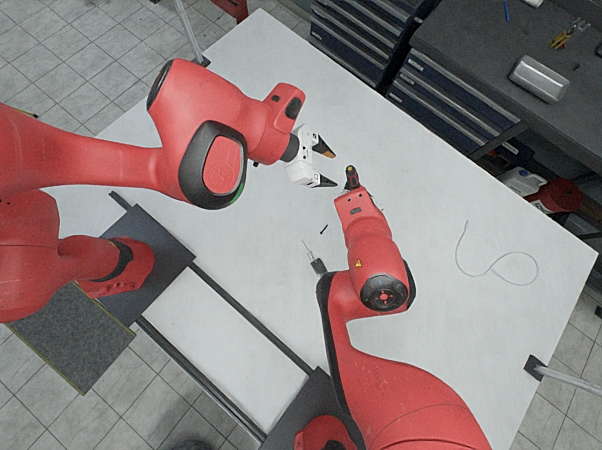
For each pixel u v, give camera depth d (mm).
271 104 349
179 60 257
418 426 191
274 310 772
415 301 811
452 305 817
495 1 1185
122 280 658
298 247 826
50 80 1899
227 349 735
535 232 906
